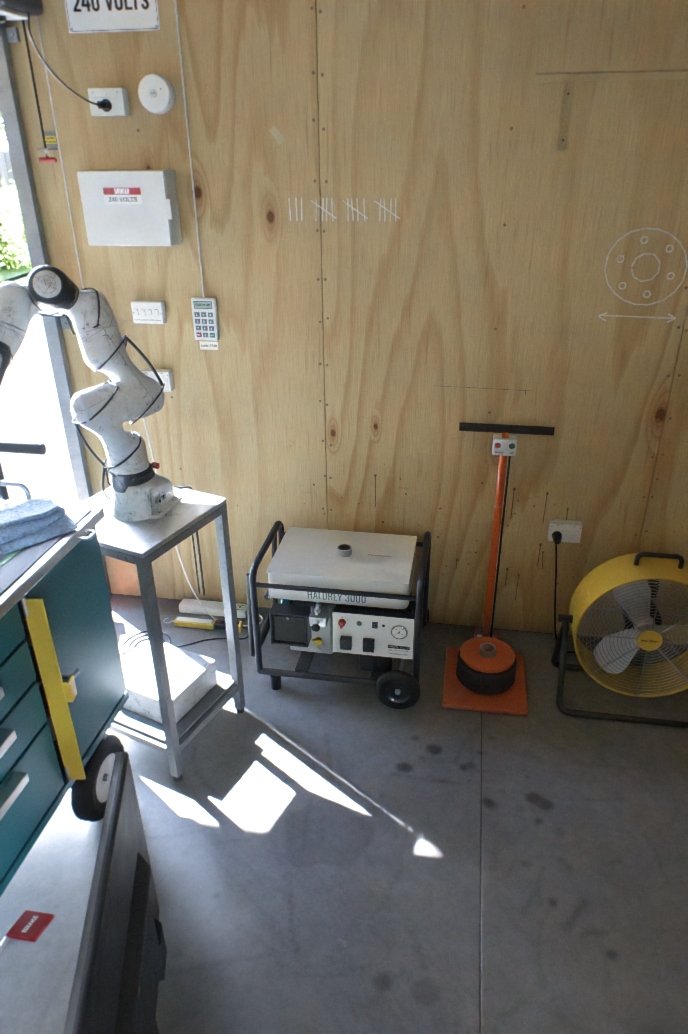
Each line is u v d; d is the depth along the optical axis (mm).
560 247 2309
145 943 1487
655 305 2340
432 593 2982
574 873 2005
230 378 2699
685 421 2493
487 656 2630
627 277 2316
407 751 2414
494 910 1909
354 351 2574
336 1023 1666
